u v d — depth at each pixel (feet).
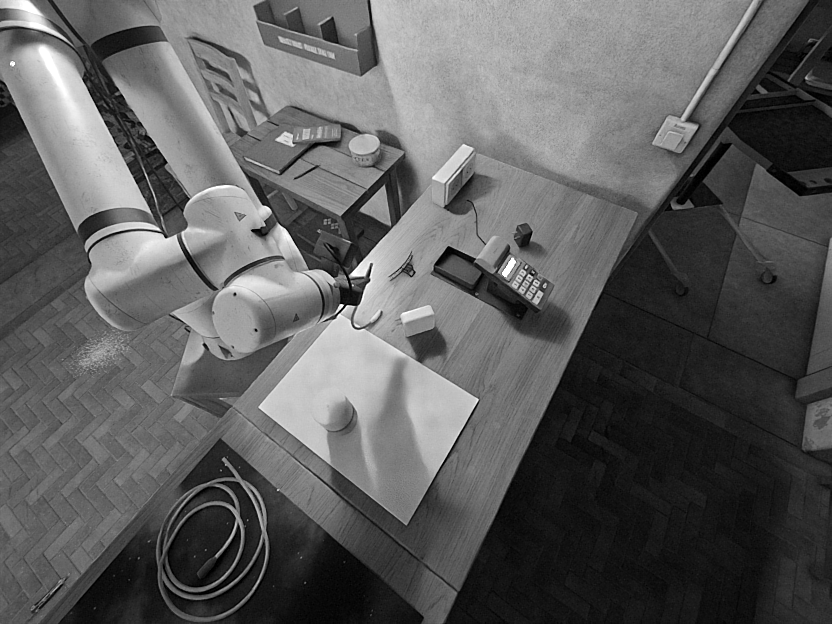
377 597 2.140
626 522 4.789
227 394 3.366
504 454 2.522
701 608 4.300
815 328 6.018
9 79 1.804
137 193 1.853
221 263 1.737
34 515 5.122
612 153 3.552
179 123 2.407
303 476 2.504
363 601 2.133
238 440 2.647
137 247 1.680
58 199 8.622
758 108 5.415
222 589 2.174
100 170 1.749
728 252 6.983
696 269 6.811
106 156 1.809
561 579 4.505
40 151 1.756
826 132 5.124
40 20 1.895
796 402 5.480
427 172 5.248
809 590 4.338
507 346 2.943
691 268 6.828
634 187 3.679
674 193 4.268
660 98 2.993
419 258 3.449
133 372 6.208
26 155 9.607
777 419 5.367
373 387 2.800
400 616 2.091
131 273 1.624
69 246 7.811
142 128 7.088
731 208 7.563
